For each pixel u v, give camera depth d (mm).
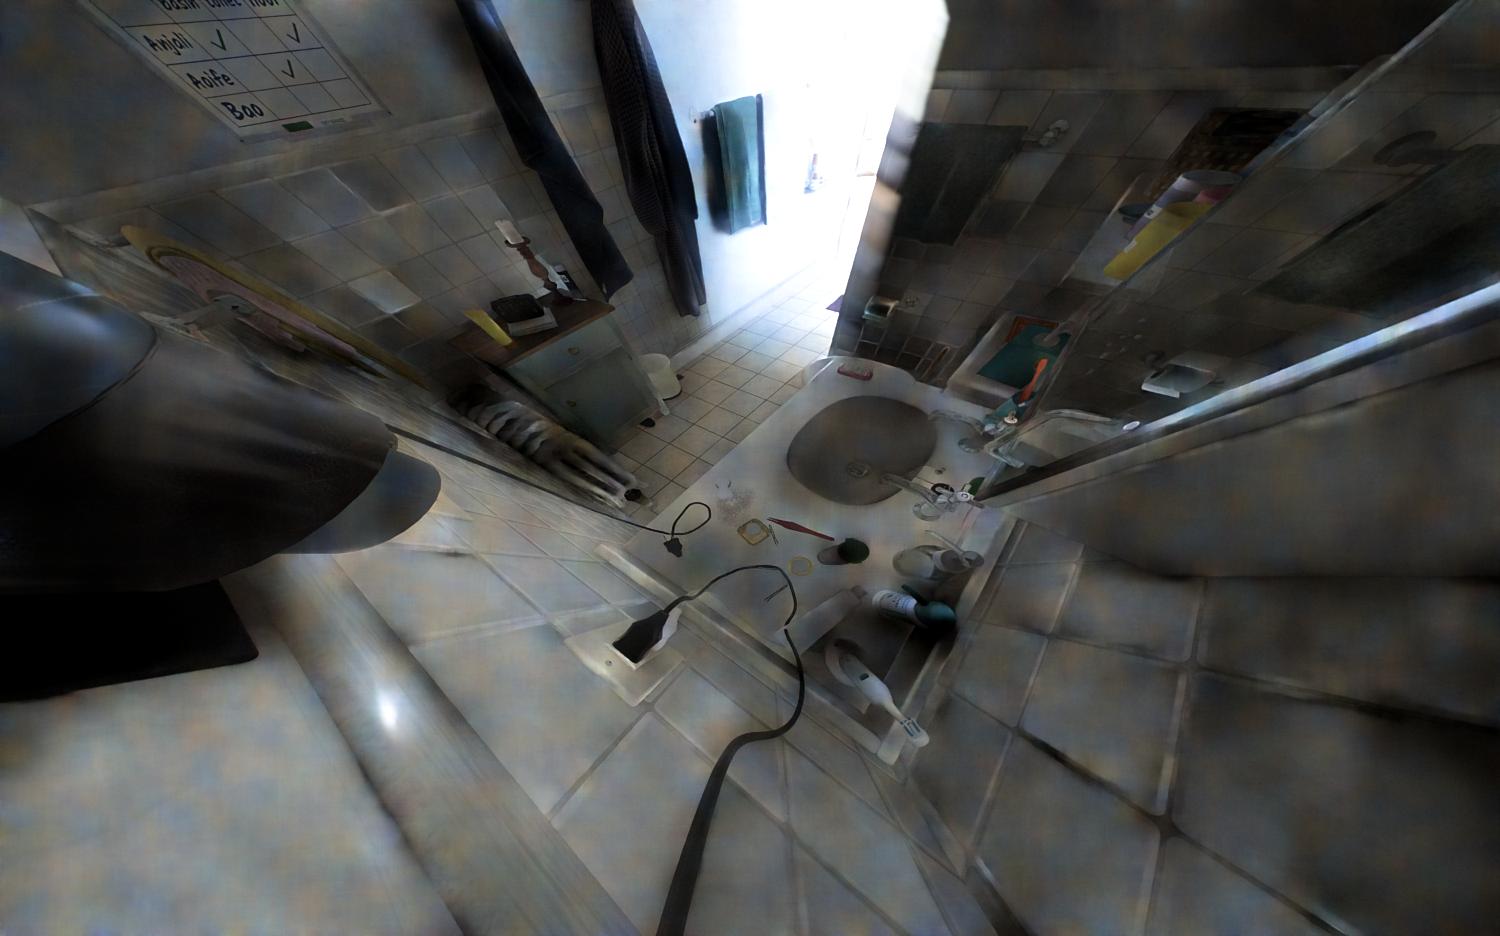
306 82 609
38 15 448
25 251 332
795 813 181
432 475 143
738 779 181
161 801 68
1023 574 382
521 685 156
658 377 1655
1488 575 133
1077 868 174
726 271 1796
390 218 792
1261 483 148
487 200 900
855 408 797
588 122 956
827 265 2610
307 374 538
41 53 461
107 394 63
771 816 168
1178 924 137
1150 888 150
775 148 1421
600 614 289
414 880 78
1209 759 162
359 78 644
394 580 176
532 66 808
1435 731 121
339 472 97
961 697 327
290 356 601
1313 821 129
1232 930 127
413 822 85
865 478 777
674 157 1143
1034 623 316
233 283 490
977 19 641
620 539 773
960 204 849
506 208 941
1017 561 410
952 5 642
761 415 1748
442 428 843
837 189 2083
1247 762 152
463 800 93
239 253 673
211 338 417
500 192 910
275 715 92
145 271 584
